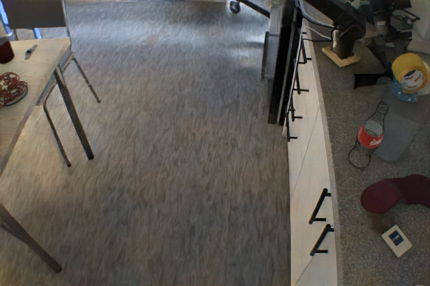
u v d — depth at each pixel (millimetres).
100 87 2259
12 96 1109
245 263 1536
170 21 2747
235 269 1518
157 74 2330
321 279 885
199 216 1687
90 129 2030
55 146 1948
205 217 1684
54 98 2203
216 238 1615
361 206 691
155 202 1733
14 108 1111
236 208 1715
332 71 957
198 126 2043
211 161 1890
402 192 705
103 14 2863
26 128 2038
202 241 1605
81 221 1653
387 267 603
